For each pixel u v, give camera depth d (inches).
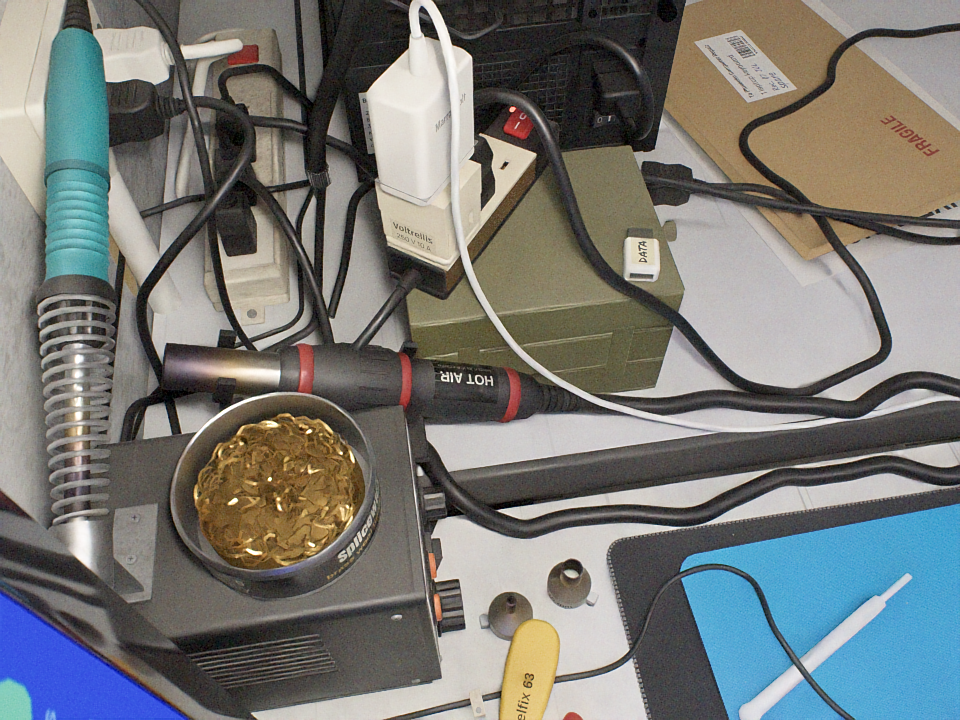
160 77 16.96
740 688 16.67
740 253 22.52
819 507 18.99
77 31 13.68
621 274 17.24
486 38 19.97
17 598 5.40
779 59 26.55
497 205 17.18
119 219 18.78
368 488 12.45
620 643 17.43
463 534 18.87
